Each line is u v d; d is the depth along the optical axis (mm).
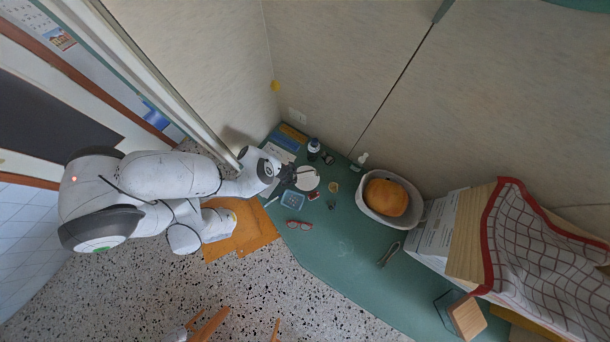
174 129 1588
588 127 230
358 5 328
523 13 193
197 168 329
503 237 351
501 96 296
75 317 1046
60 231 192
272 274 1241
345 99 577
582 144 251
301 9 405
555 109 246
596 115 215
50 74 710
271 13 461
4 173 714
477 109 346
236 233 838
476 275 328
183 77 396
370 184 694
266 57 605
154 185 266
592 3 89
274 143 935
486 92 309
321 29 421
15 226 839
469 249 379
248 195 569
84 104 909
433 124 448
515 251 334
